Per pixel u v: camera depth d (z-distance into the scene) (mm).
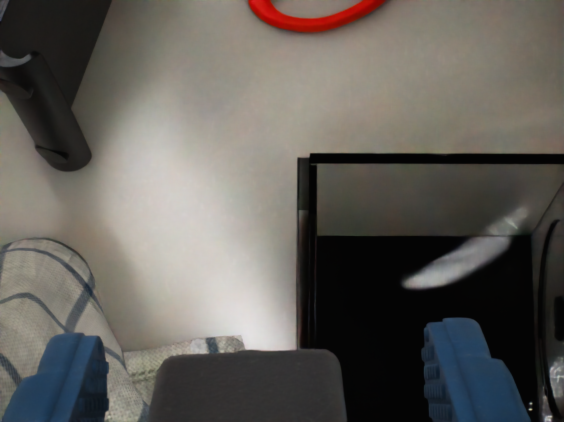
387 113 418
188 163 417
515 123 414
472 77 420
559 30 424
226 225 409
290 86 423
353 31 428
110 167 418
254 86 424
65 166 413
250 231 408
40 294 359
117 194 415
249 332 398
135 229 411
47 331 346
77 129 392
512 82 419
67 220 413
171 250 408
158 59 429
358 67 424
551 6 426
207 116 421
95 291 389
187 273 405
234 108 422
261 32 430
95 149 420
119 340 400
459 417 201
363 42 426
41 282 365
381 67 423
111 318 402
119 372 351
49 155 403
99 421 235
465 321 237
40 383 220
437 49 424
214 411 151
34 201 416
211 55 428
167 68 427
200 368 164
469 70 421
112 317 402
